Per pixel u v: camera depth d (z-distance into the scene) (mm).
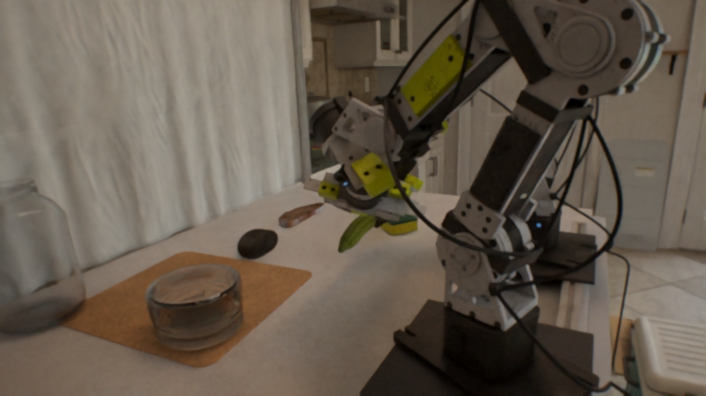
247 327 670
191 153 1117
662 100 2853
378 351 604
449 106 443
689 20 2668
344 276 832
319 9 2388
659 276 2673
